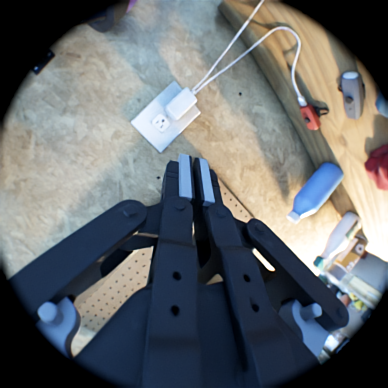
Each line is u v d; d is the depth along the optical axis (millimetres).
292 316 66
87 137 359
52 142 338
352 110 288
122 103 363
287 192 577
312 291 67
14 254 362
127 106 367
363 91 266
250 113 461
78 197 384
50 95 313
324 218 683
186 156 104
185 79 389
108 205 410
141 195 429
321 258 576
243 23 347
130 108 370
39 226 370
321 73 316
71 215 388
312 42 276
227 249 63
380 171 317
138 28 329
